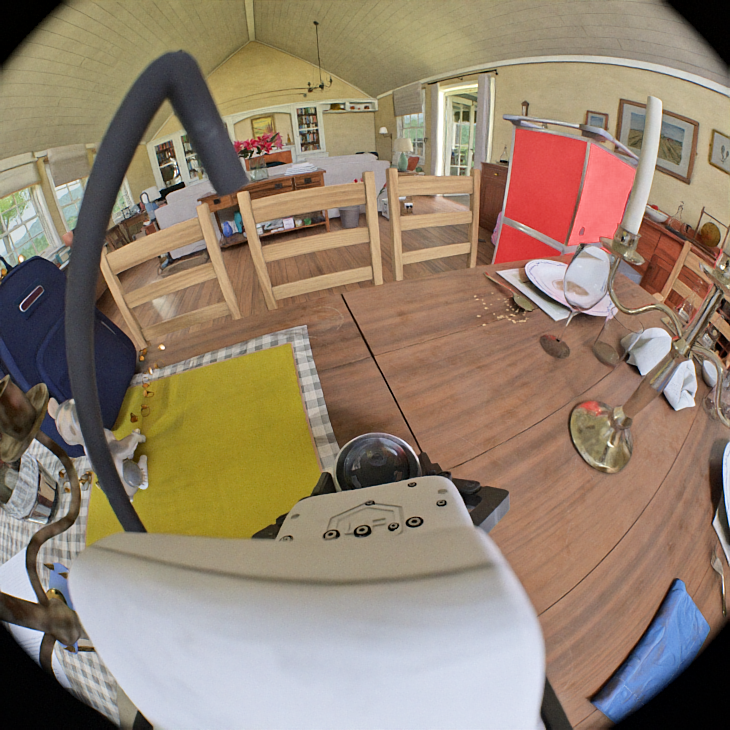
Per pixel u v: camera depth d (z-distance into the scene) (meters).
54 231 1.600
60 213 1.656
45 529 0.052
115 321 2.004
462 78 2.494
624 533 0.165
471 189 0.912
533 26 0.908
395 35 2.143
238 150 2.046
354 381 0.384
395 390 0.368
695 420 0.230
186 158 4.594
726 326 0.384
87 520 0.188
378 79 3.920
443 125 3.550
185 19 1.140
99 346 0.309
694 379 0.237
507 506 0.123
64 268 1.567
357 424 0.331
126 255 0.581
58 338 0.223
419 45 2.207
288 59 3.807
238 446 0.307
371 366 0.404
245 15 1.971
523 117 0.712
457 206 3.928
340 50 3.104
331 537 0.098
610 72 0.783
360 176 3.065
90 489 0.226
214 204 2.291
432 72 2.836
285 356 0.426
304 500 0.141
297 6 1.767
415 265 2.263
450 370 0.388
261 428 0.327
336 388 0.376
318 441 0.313
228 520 0.234
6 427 0.051
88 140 1.784
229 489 0.263
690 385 0.243
